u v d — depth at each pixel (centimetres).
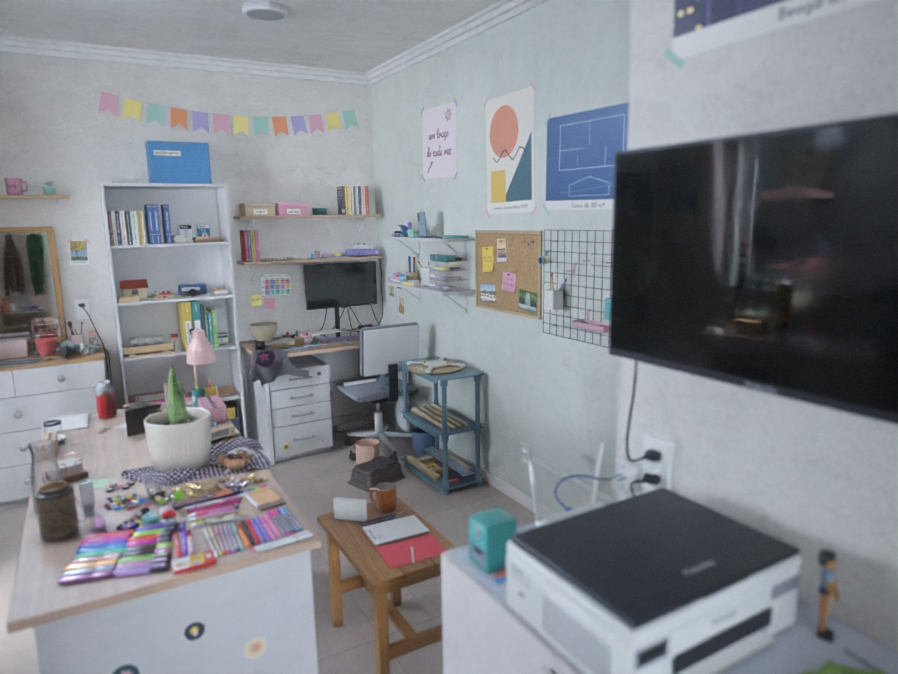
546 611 102.2
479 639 121.2
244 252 419.6
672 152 118.6
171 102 398.7
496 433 363.8
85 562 152.8
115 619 145.4
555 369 310.6
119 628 146.1
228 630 159.3
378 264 483.9
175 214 407.7
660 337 125.9
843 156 92.4
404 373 394.0
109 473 210.2
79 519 177.9
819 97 101.7
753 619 98.5
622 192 130.5
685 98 123.6
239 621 160.4
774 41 107.1
